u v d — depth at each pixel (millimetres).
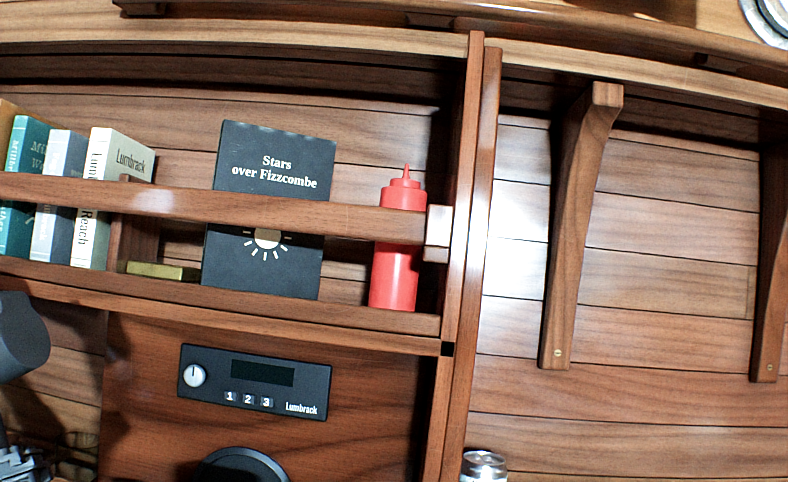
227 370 599
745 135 685
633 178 735
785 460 682
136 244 658
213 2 579
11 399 757
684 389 704
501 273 734
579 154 656
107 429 609
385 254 589
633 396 708
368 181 756
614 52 587
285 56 646
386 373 598
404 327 495
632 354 714
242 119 774
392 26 604
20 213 634
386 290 584
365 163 758
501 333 727
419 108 761
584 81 608
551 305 699
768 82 573
